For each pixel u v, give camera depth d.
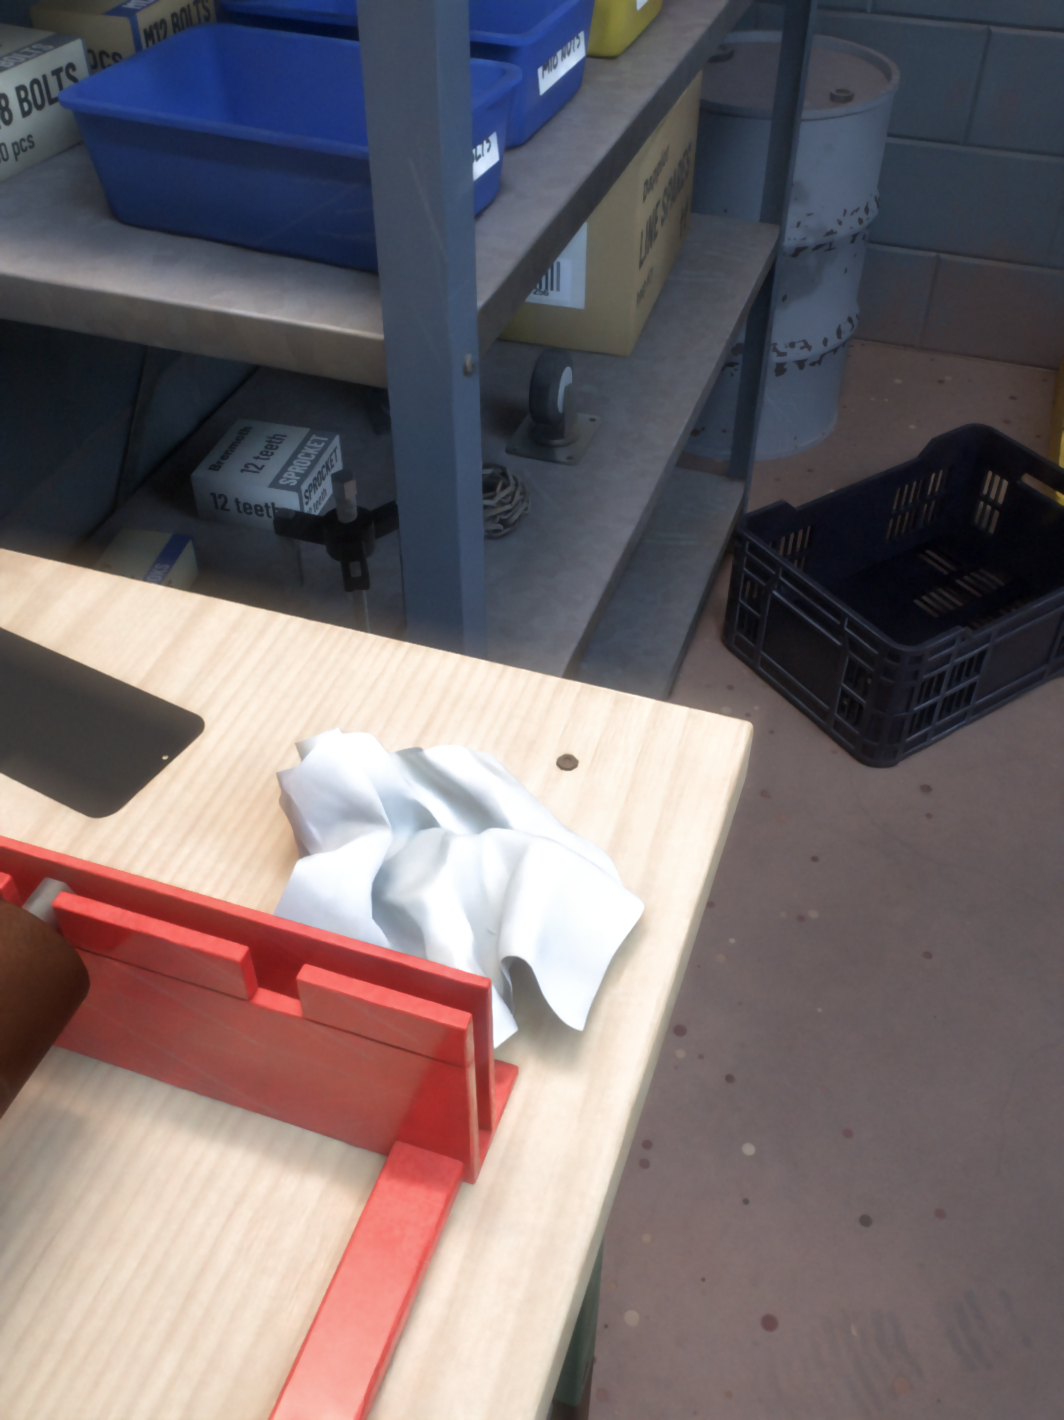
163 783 0.543
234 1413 0.366
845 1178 1.346
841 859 1.656
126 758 0.553
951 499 2.095
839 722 1.786
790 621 1.794
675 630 1.798
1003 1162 1.359
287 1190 0.414
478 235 0.783
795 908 1.600
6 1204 0.411
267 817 0.530
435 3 0.566
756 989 1.514
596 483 1.326
